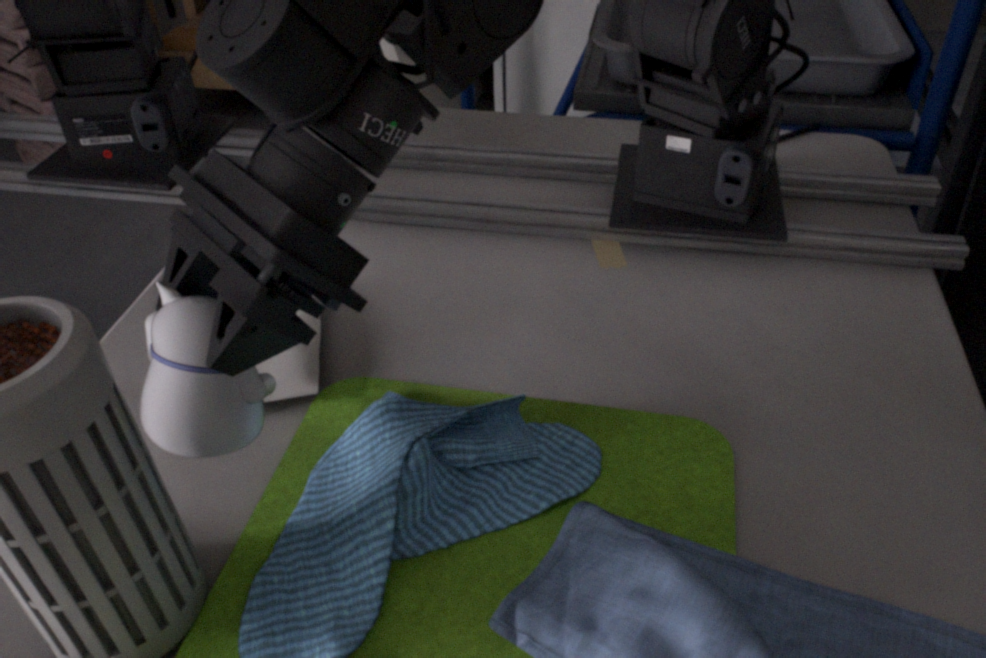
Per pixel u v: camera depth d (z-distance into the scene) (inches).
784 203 29.26
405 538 17.95
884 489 19.24
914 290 25.19
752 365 22.64
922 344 23.23
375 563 17.13
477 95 105.26
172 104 29.06
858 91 34.87
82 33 26.48
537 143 33.11
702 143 25.47
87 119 28.71
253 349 16.10
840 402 21.49
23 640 16.53
